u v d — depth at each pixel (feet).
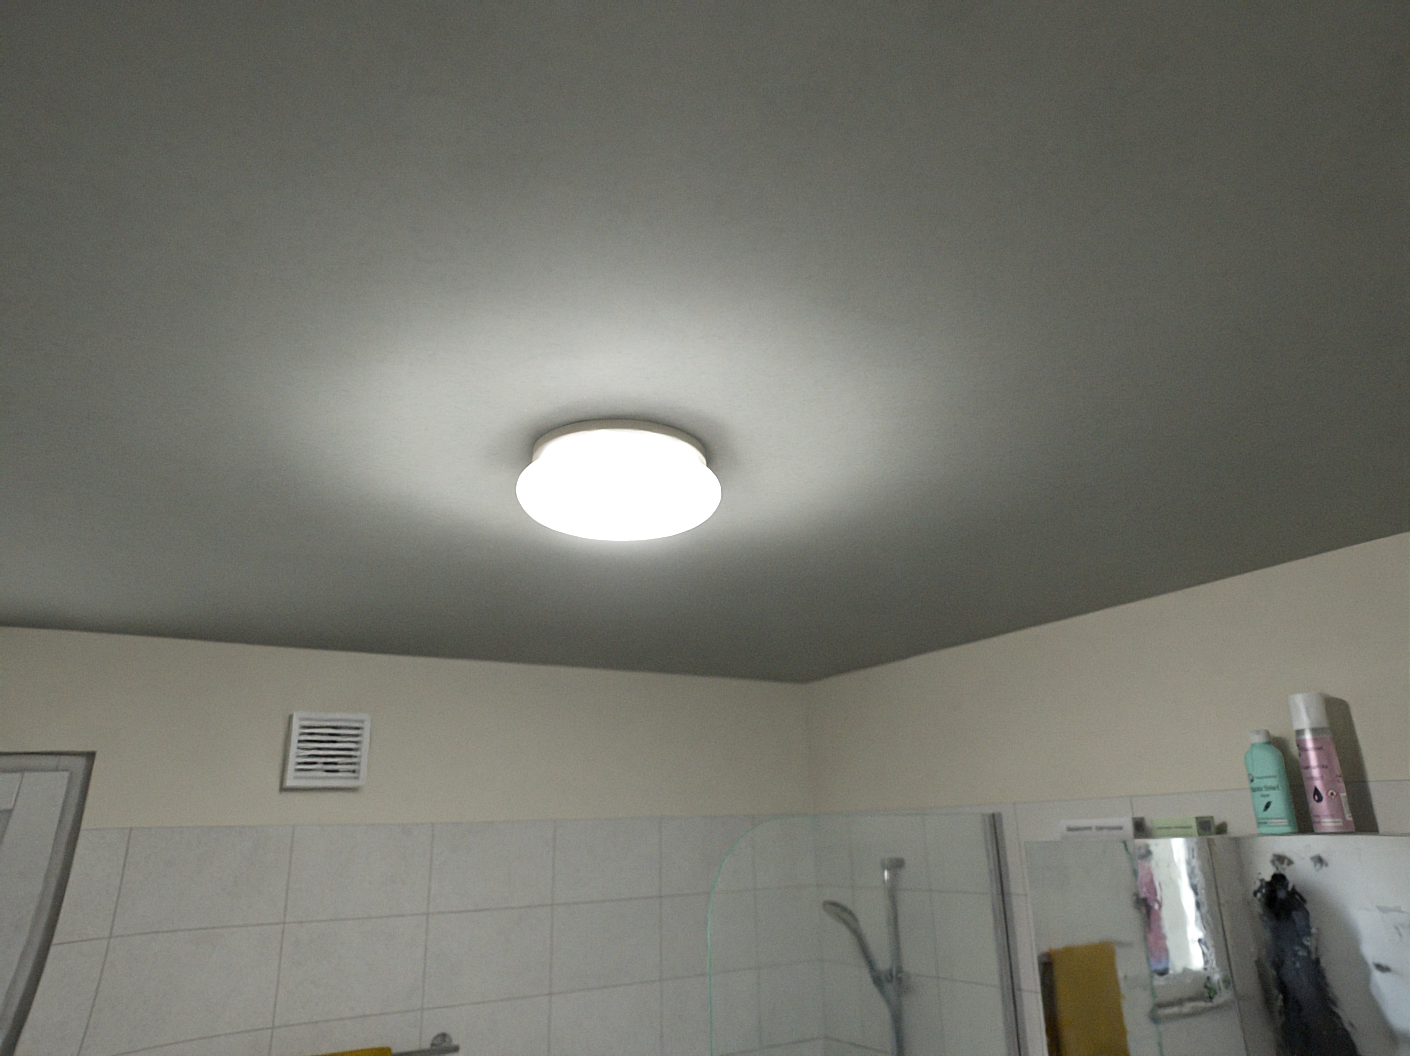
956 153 1.974
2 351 2.636
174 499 3.773
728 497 3.944
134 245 2.184
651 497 3.221
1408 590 4.714
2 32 1.668
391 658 6.999
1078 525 4.477
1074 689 6.398
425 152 1.923
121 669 6.028
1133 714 5.981
